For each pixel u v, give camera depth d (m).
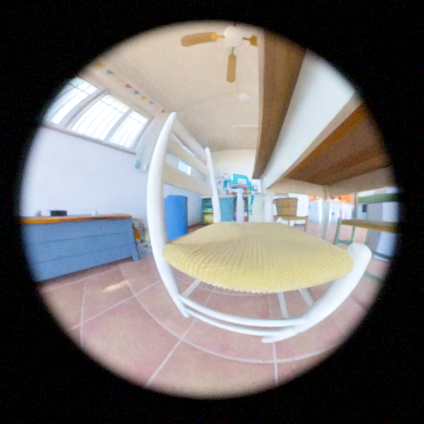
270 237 0.163
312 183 0.252
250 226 0.302
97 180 0.237
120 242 0.367
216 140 2.274
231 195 2.282
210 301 0.256
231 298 0.266
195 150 0.360
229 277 0.068
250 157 2.514
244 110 0.788
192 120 1.285
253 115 0.862
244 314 0.130
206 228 0.283
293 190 0.355
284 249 0.087
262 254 0.095
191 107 0.807
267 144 0.167
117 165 0.458
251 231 0.238
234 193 2.610
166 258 0.112
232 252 0.114
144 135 0.660
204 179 2.990
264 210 0.437
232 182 1.619
